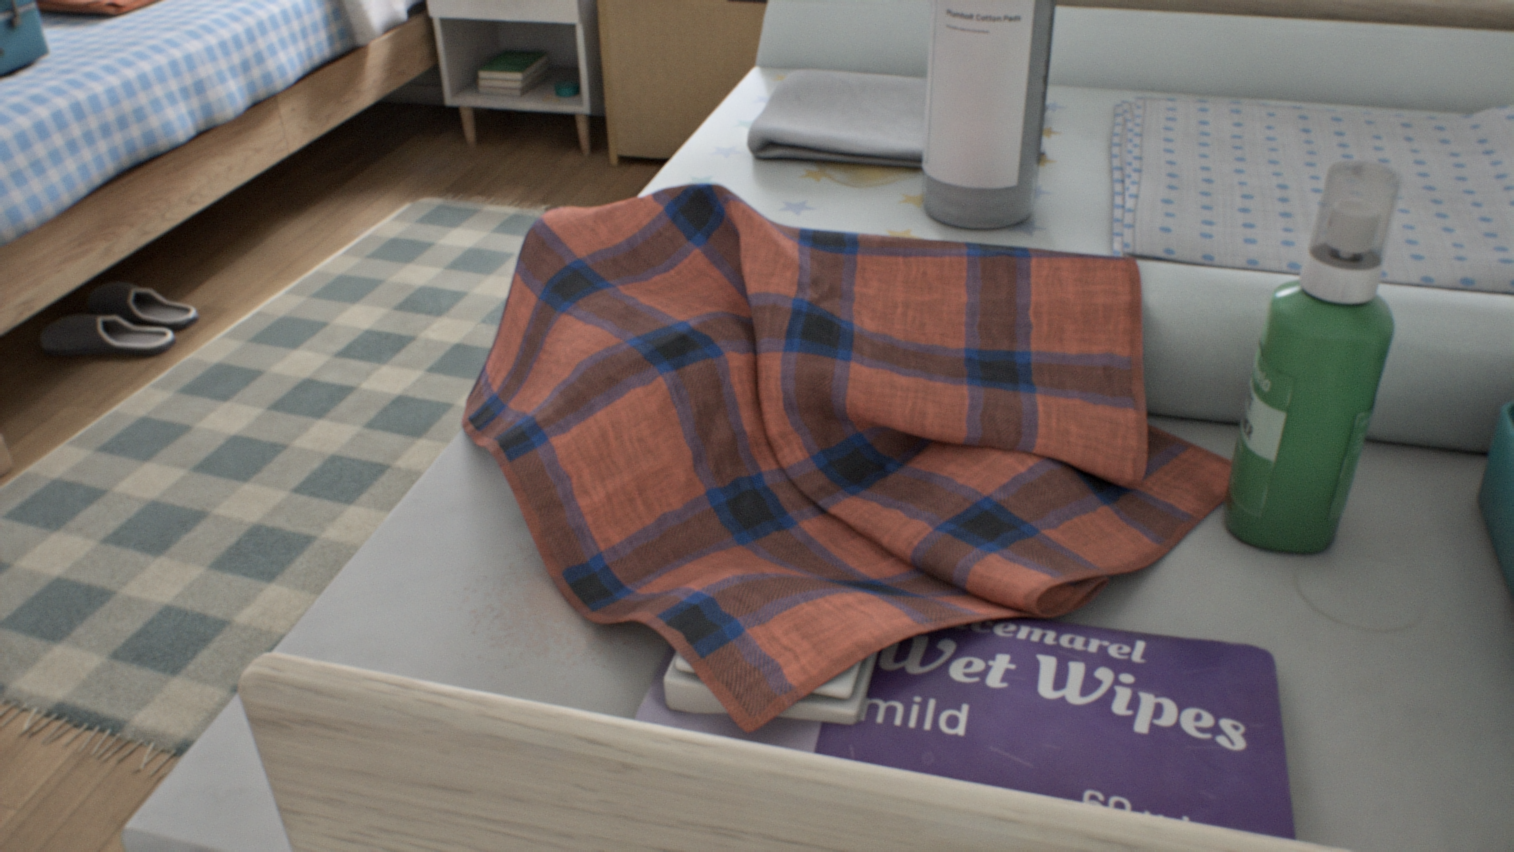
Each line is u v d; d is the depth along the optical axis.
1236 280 0.508
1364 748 0.375
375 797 0.311
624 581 0.444
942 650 0.384
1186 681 0.378
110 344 2.479
